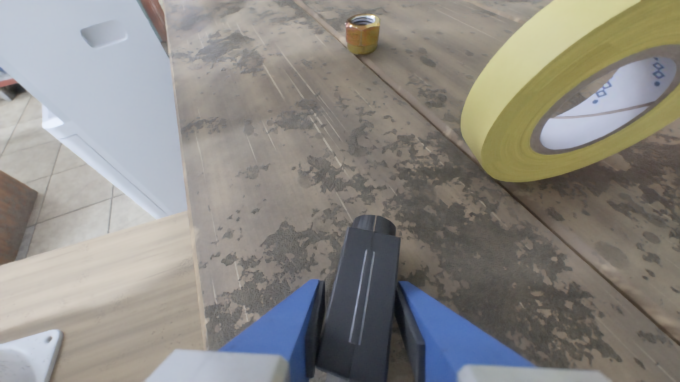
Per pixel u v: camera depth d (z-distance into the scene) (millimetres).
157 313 226
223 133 162
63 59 559
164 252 261
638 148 132
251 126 164
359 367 64
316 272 105
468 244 107
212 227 121
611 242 104
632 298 94
